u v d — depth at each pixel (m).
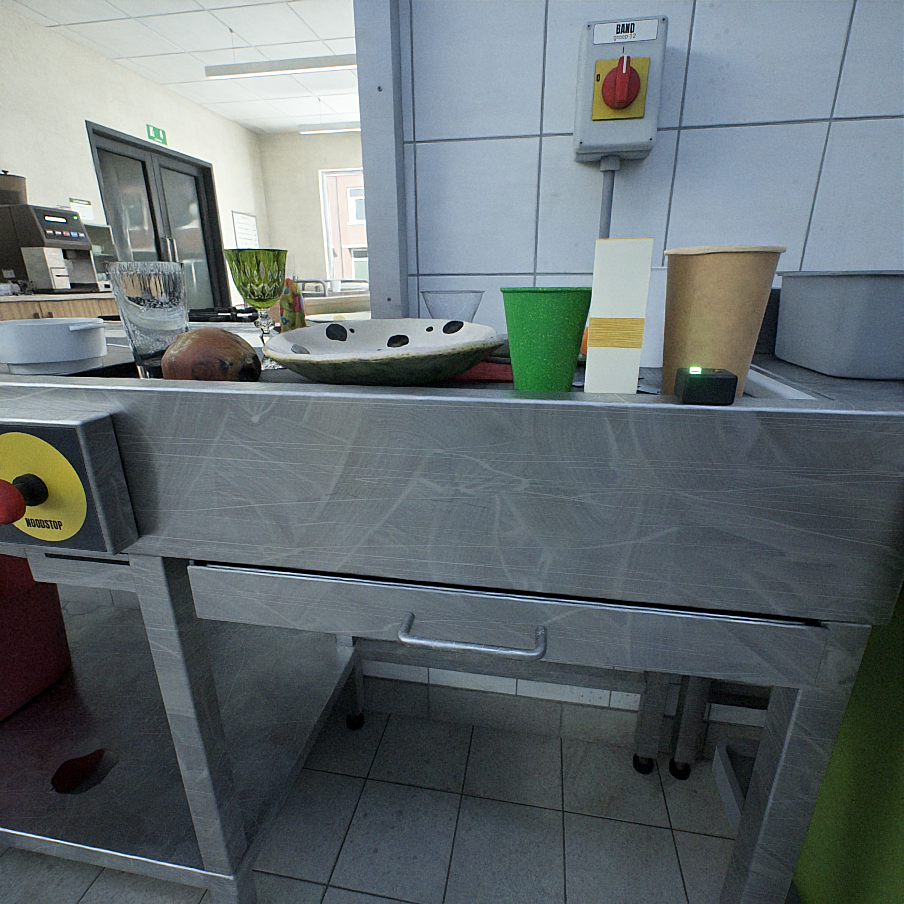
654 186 0.770
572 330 0.433
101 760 0.830
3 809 0.754
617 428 0.386
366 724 1.179
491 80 0.763
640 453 0.389
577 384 0.557
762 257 0.382
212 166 5.758
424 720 1.189
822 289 0.617
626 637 0.437
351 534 0.459
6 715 0.908
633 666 0.445
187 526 0.489
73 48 4.051
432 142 0.806
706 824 0.959
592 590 0.435
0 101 3.541
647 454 0.388
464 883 0.867
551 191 0.797
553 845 0.925
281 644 1.094
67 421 0.433
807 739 0.447
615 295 0.400
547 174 0.790
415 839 0.936
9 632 0.893
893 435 0.354
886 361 0.578
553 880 0.871
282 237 6.980
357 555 0.465
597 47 0.664
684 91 0.728
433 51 0.764
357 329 0.699
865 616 0.400
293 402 0.427
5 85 3.568
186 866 0.679
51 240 3.392
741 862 0.528
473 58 0.758
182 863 0.682
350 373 0.477
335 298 1.888
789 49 0.691
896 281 0.547
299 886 0.864
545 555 0.432
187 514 0.484
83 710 0.928
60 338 0.607
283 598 0.489
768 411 0.364
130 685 0.984
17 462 0.455
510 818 0.971
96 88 4.271
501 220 0.823
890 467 0.361
